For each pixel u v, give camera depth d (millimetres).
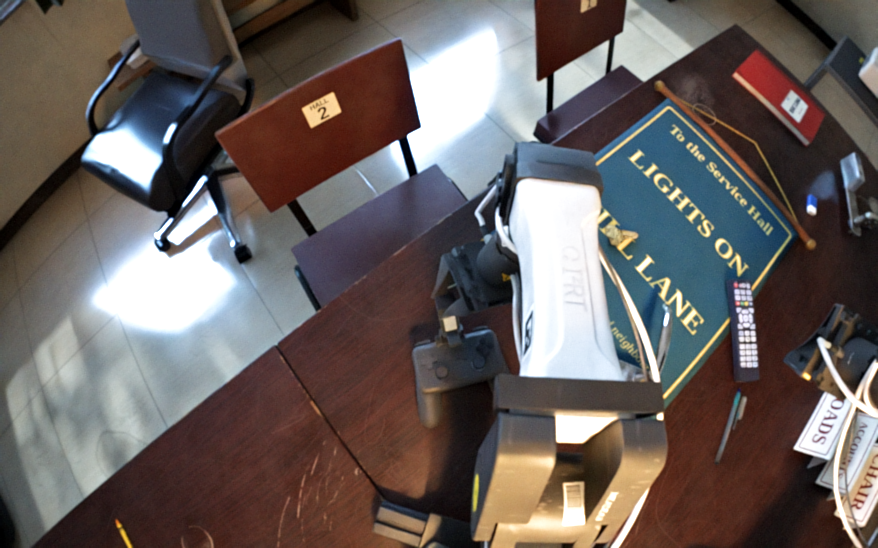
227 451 560
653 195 705
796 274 659
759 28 2021
